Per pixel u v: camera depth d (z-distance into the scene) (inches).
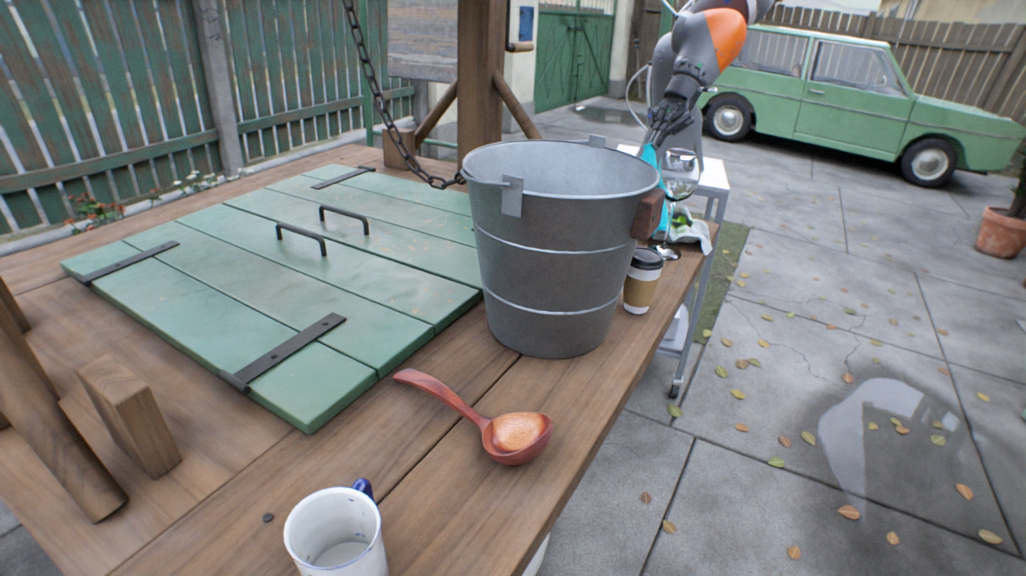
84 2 81.03
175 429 23.55
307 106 132.23
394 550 19.10
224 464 22.02
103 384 19.23
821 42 196.40
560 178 33.42
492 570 18.63
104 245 40.86
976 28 235.25
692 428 71.47
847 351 89.22
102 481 19.02
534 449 21.84
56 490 19.88
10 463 20.93
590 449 24.37
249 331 29.44
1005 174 237.46
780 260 122.14
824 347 90.10
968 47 238.65
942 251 135.94
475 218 27.67
